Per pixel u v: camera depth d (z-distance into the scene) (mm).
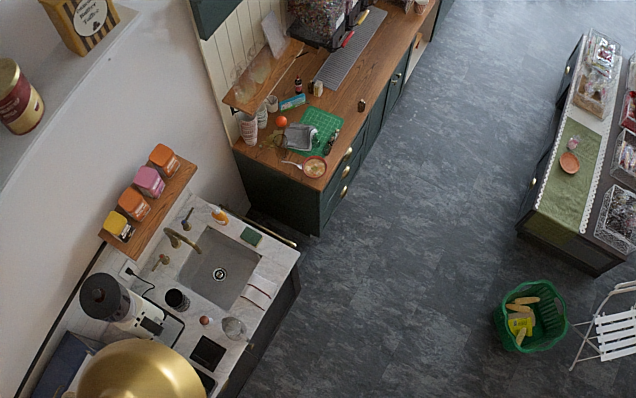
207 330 2215
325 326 3128
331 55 2839
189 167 1932
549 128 3615
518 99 3804
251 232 2366
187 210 2442
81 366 1714
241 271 2525
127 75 1557
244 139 2546
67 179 1503
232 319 2214
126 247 1804
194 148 2289
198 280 2505
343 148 2619
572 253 3121
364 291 3216
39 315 1636
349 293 3211
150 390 789
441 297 3197
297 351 3066
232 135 2551
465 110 3751
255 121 2436
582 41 3504
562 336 2778
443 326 3122
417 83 3843
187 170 1927
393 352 3061
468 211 3429
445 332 3106
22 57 1078
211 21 1756
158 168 1861
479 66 3924
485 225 3389
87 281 1717
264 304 2261
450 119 3717
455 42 4020
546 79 3894
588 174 3036
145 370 813
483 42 4030
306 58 2849
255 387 2974
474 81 3862
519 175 3539
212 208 2269
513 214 3420
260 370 3016
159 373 819
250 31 2161
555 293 2882
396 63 2839
